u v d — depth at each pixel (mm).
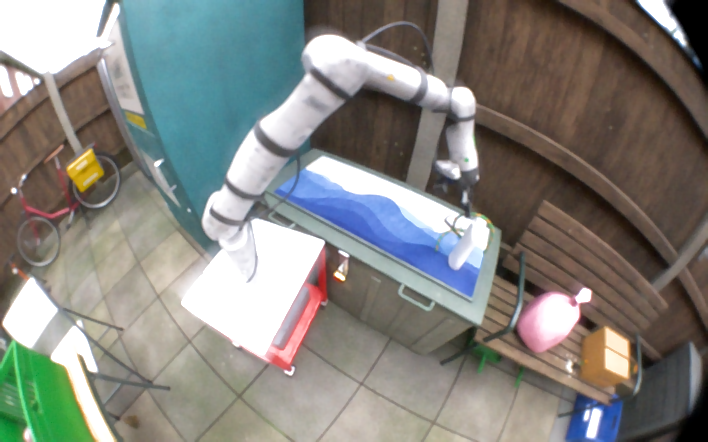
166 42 439
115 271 1385
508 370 950
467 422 802
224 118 795
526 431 664
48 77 724
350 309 1207
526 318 666
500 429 726
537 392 807
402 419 867
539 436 608
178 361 1022
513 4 357
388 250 814
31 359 183
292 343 951
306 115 335
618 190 420
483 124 725
